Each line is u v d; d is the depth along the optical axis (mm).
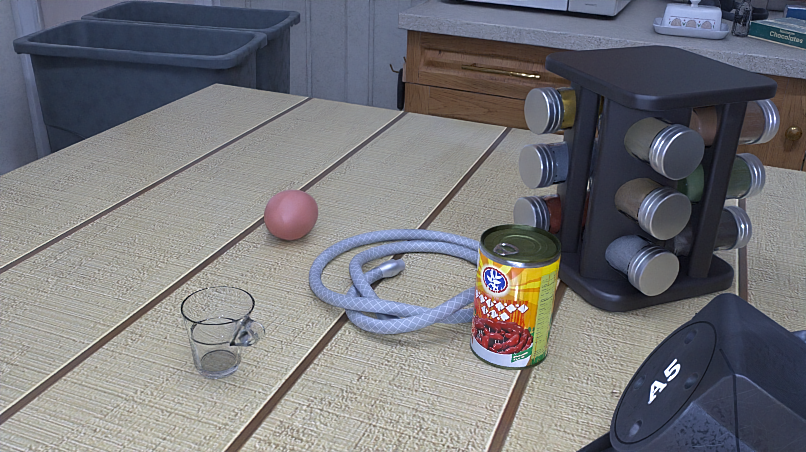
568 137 857
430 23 1958
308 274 867
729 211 870
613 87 743
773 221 1036
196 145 1221
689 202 756
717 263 877
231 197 1047
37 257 881
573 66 805
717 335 271
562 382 705
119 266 869
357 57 2608
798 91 1721
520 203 892
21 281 833
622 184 787
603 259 825
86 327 759
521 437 637
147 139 1238
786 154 1781
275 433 632
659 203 742
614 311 810
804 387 262
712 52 1725
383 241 945
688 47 1741
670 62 835
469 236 965
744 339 266
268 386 686
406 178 1128
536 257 683
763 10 1993
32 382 680
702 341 279
